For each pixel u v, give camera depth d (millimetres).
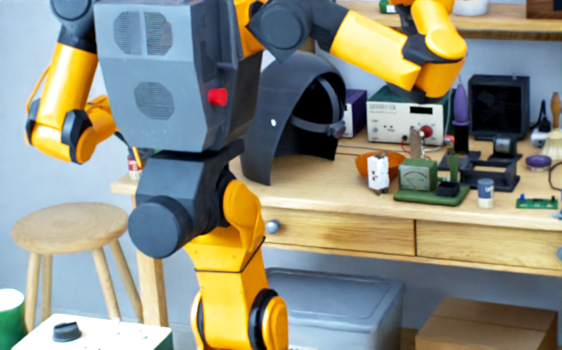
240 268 2604
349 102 3239
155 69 2279
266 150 2929
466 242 2801
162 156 2441
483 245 2789
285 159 3146
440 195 2793
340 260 3619
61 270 4001
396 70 2282
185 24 2222
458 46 2293
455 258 2824
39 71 3779
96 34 2300
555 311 3199
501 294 3470
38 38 3741
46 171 3893
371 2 3287
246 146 2979
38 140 2539
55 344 1902
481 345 3051
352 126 3254
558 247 2726
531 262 2761
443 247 2826
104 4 2276
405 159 2870
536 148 3107
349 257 3605
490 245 2783
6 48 3795
